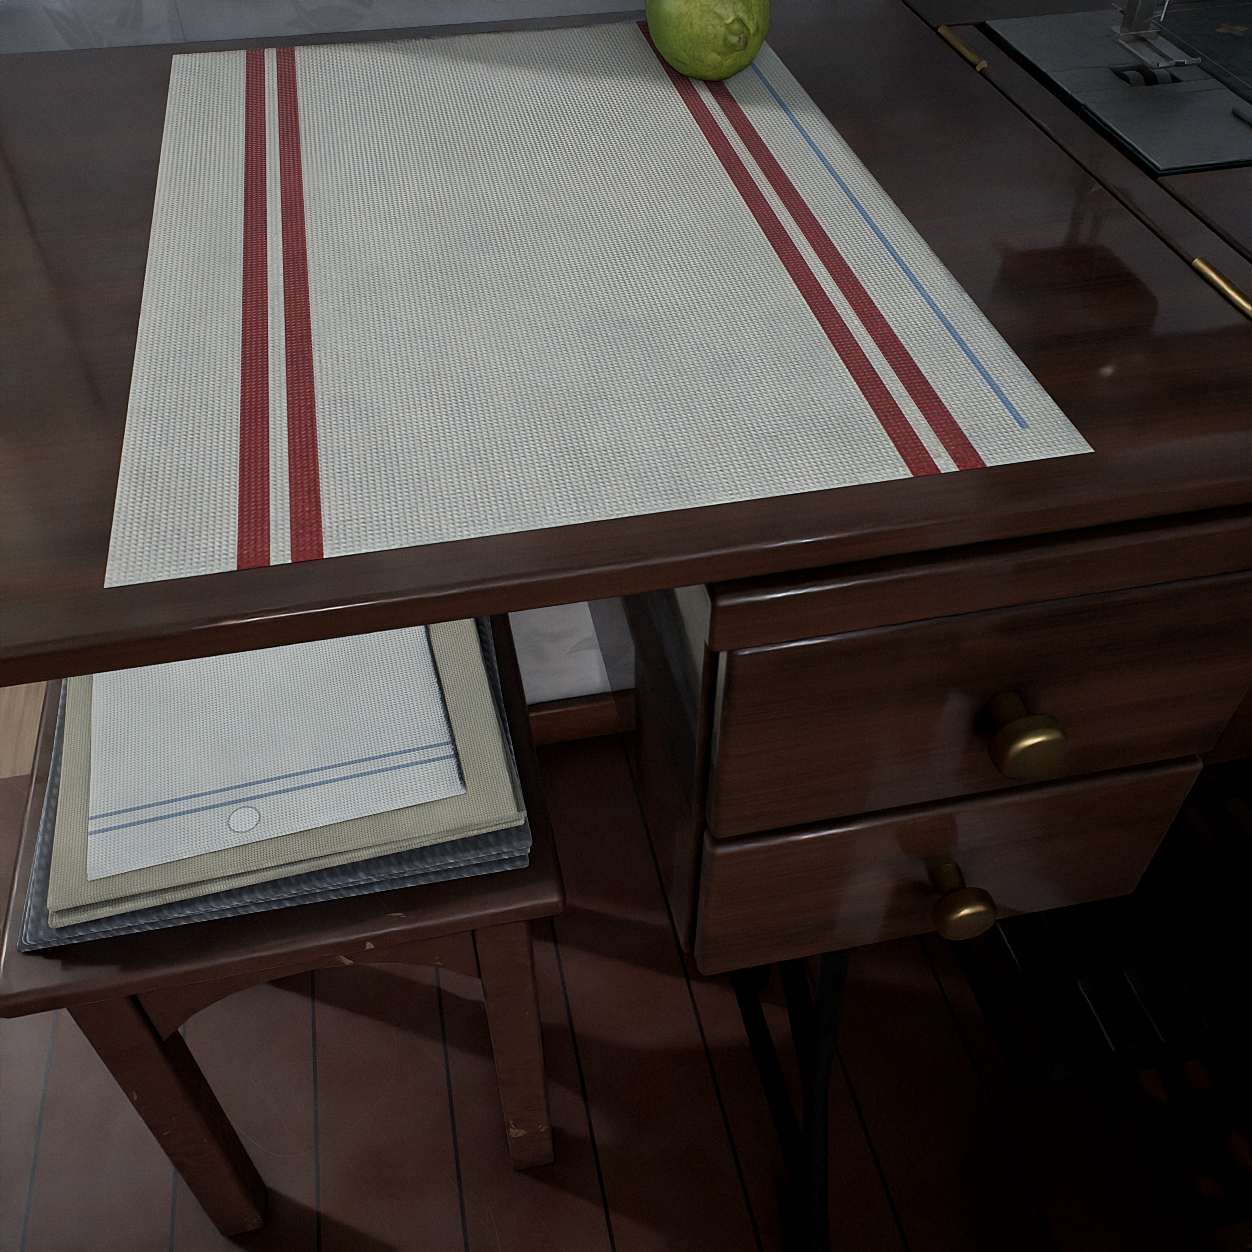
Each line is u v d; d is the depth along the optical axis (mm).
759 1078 1011
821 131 546
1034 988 926
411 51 614
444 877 657
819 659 388
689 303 441
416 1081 1010
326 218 487
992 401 396
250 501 360
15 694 1317
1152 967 941
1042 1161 964
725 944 508
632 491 364
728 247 470
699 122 553
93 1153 970
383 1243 922
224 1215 896
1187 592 403
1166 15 640
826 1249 868
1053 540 372
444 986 1070
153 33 732
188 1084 765
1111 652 418
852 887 496
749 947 514
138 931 637
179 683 713
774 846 462
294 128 548
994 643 401
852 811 456
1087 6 657
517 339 424
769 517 355
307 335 426
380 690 710
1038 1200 943
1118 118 550
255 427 387
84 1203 944
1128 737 459
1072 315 434
